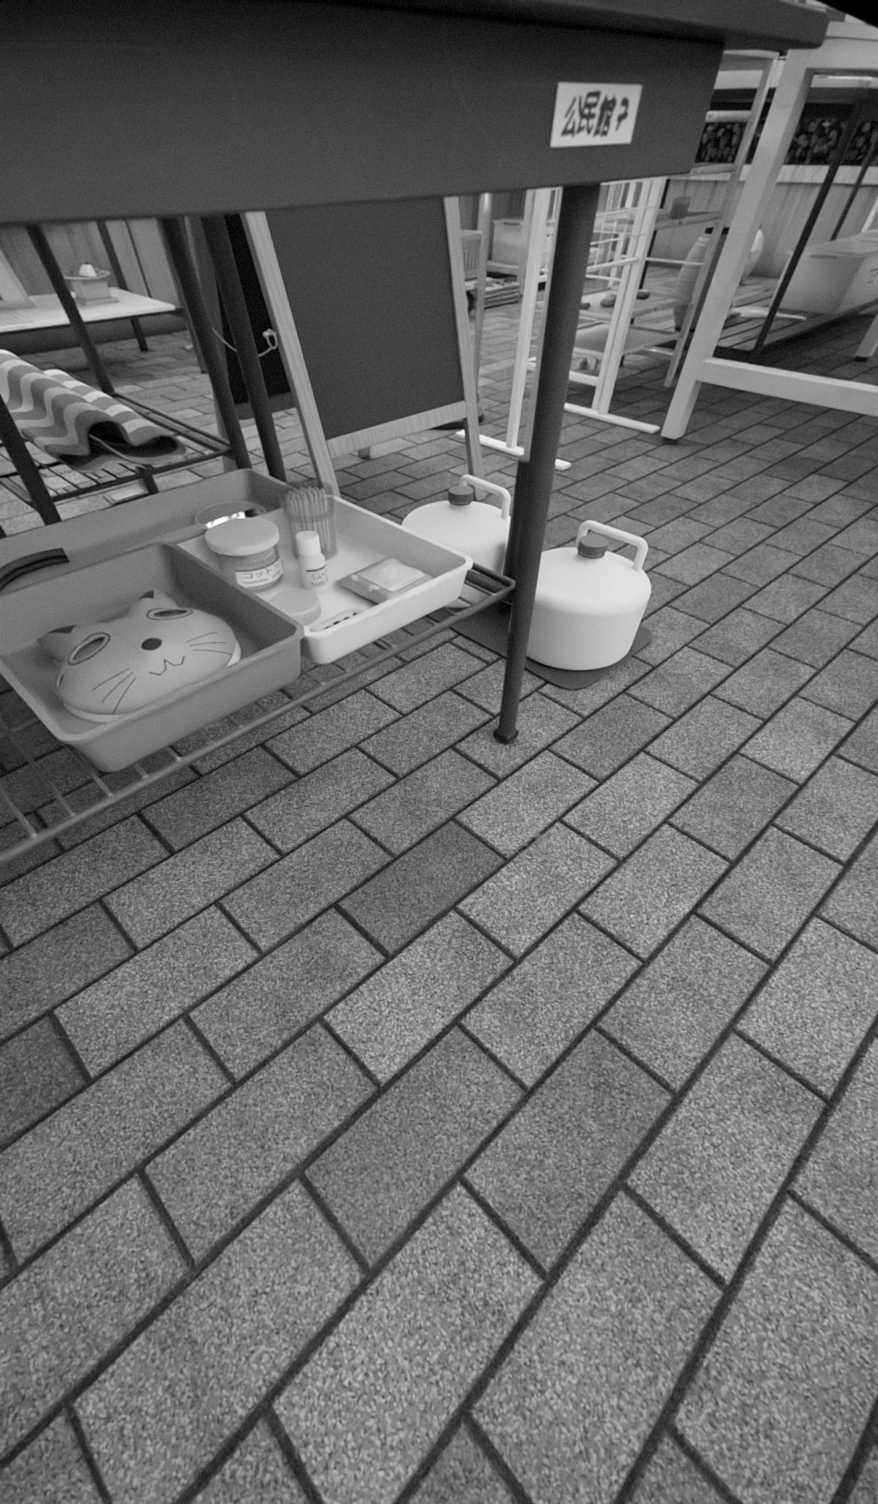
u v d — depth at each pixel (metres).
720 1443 0.414
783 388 1.433
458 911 0.687
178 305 2.610
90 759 0.446
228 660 0.544
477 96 0.279
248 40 0.216
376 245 1.023
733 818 0.773
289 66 0.228
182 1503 0.400
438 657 1.010
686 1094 0.554
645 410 1.913
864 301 2.380
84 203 0.213
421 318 1.134
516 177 0.315
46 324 1.857
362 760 0.847
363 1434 0.417
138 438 0.877
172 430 1.061
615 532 0.909
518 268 3.135
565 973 0.633
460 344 1.207
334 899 0.696
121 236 2.357
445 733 0.883
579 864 0.726
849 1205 0.499
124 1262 0.476
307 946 0.655
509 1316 0.454
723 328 2.182
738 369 1.476
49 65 0.189
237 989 0.622
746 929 0.666
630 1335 0.447
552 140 0.316
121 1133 0.534
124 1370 0.438
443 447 1.691
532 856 0.735
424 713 0.914
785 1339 0.447
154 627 0.514
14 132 0.193
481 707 0.926
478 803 0.792
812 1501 0.396
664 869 0.721
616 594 0.881
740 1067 0.569
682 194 3.556
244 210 0.244
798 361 2.286
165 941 0.660
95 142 0.206
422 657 1.010
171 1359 0.441
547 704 0.927
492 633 1.049
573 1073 0.566
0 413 0.718
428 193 0.289
